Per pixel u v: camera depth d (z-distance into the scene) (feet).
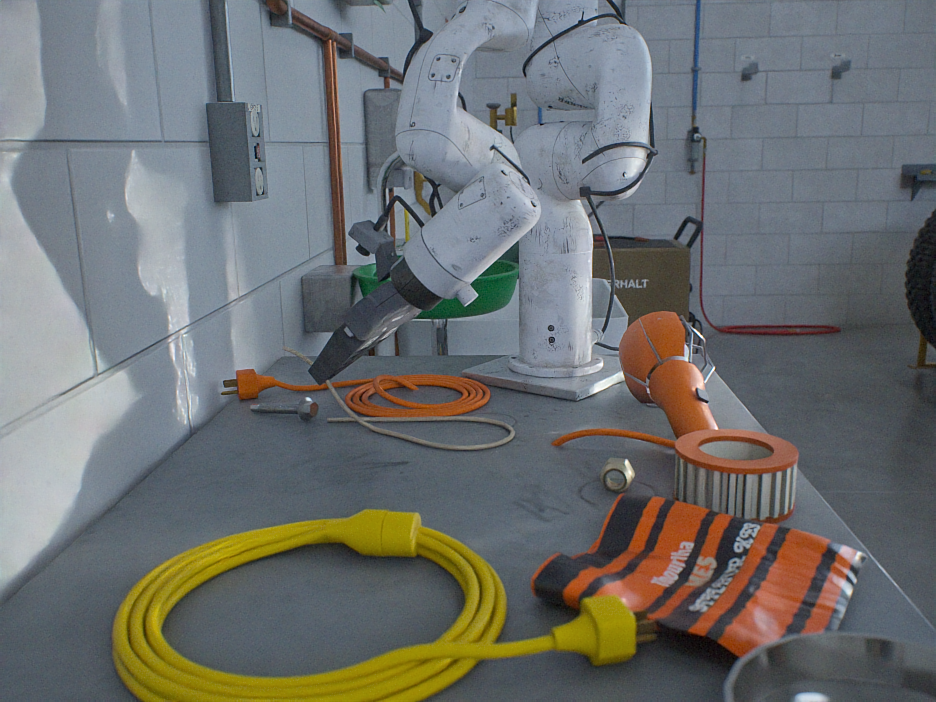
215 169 3.531
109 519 2.446
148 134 2.938
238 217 3.867
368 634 1.843
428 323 6.003
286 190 4.660
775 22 17.868
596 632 1.679
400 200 2.998
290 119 4.750
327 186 5.647
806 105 18.205
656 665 1.714
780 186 18.607
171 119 3.132
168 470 2.812
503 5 2.902
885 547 8.761
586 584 1.885
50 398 2.318
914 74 17.954
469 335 6.012
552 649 1.702
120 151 2.732
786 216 18.743
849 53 17.928
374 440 3.060
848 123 18.242
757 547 2.048
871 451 11.442
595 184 3.376
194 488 2.658
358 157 6.729
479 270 2.894
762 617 1.800
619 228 18.990
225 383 3.551
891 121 18.187
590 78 3.311
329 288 4.945
